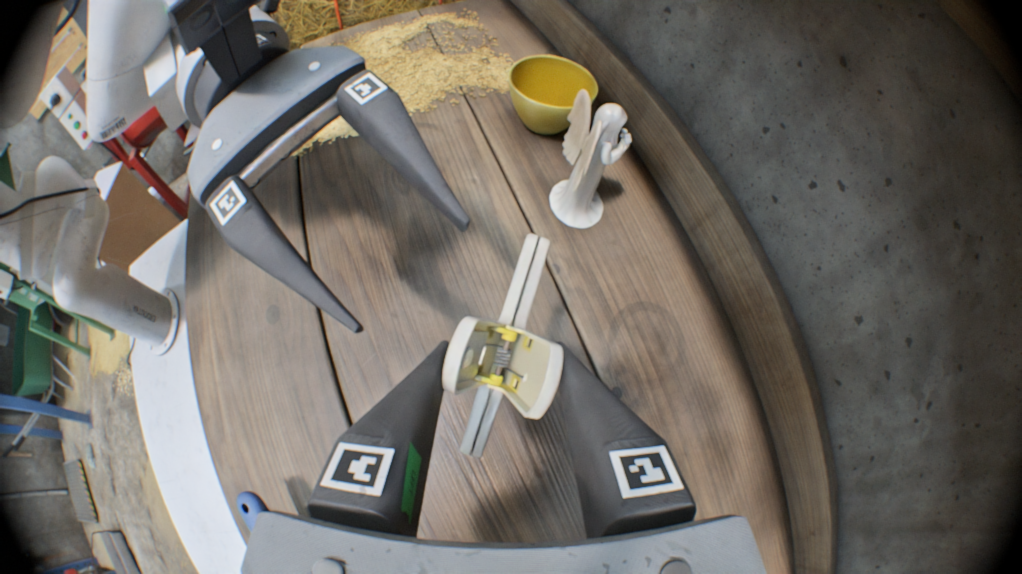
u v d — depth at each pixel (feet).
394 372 1.017
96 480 1.847
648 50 1.105
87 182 0.496
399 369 1.021
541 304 1.128
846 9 0.290
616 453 0.248
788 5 0.469
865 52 0.326
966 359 0.222
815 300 0.834
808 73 0.558
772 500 0.973
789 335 0.905
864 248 0.603
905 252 0.455
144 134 1.948
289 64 0.395
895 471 0.468
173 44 0.292
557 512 0.933
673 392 1.080
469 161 1.270
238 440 0.870
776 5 0.507
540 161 1.299
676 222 1.284
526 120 1.245
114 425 2.579
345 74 0.434
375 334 1.045
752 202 0.981
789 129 0.722
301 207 1.166
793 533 0.907
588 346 1.104
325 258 1.100
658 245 1.241
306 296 0.395
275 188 1.163
